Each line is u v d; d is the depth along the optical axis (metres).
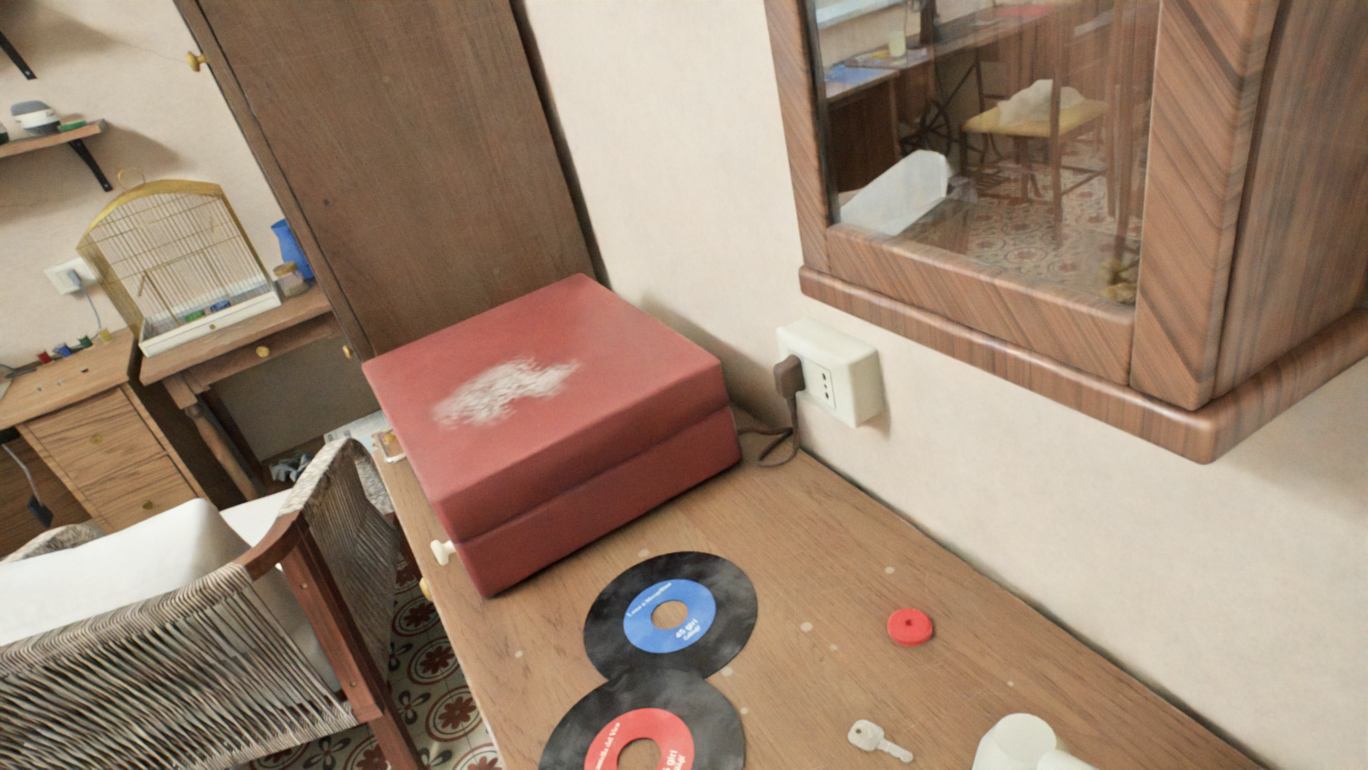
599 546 0.891
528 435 0.828
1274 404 0.356
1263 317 0.340
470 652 0.802
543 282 1.321
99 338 2.386
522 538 0.836
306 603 1.504
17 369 2.234
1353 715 0.497
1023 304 0.400
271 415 2.765
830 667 0.689
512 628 0.816
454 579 0.902
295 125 1.065
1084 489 0.610
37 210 2.239
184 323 2.373
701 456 0.911
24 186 2.207
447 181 1.187
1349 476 0.429
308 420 2.833
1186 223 0.307
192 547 1.343
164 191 2.124
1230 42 0.265
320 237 1.134
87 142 2.231
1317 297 0.357
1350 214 0.340
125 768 1.593
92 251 2.334
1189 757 0.558
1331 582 0.466
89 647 1.294
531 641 0.795
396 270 1.201
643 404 0.843
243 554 1.399
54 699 1.422
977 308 0.429
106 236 2.275
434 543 0.850
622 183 1.137
